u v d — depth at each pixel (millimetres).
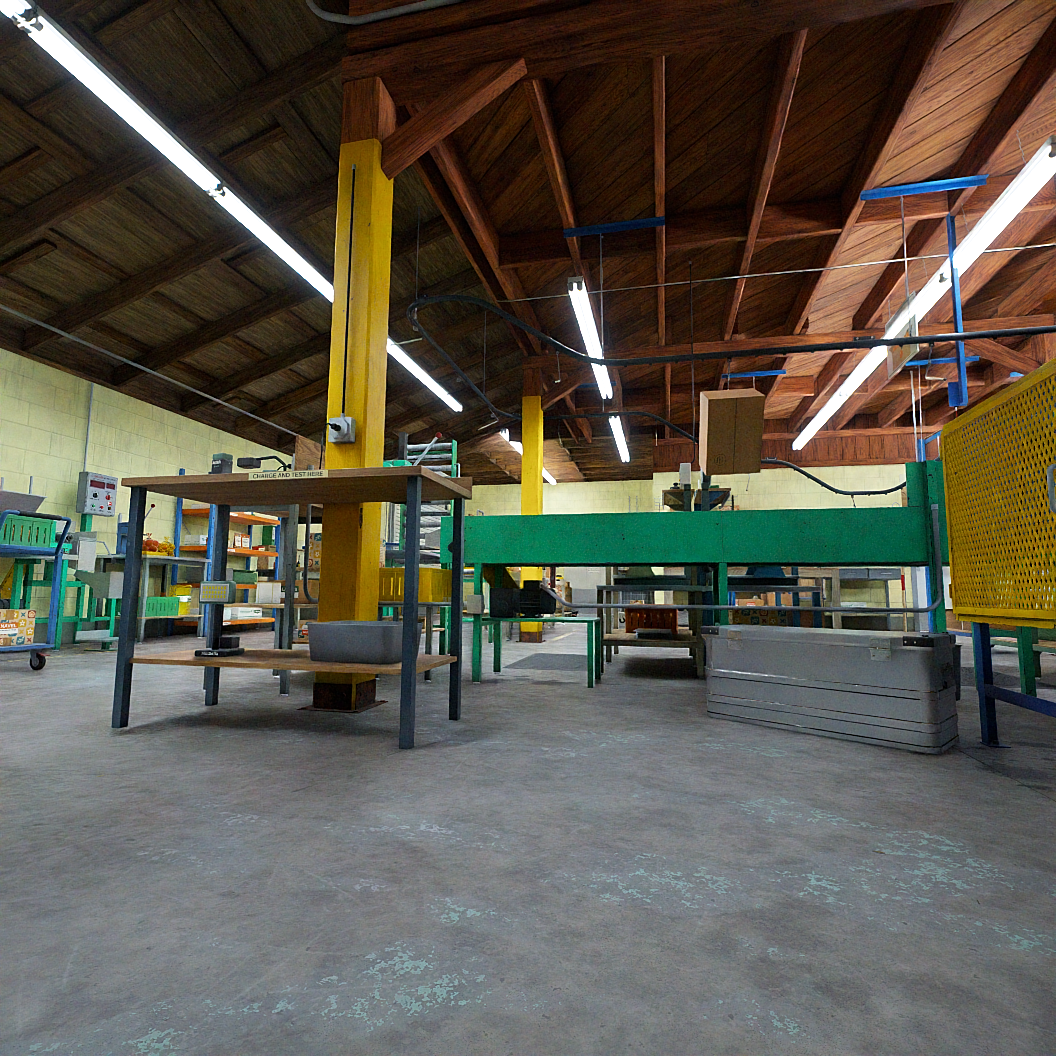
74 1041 639
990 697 2001
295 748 1843
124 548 5730
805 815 1320
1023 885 1007
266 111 3678
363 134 2735
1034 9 2814
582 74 3189
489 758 1752
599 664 3432
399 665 1988
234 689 2940
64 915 886
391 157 2745
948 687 1962
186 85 3615
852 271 5094
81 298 4958
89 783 1491
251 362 6565
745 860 1092
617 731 2115
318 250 5258
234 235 4647
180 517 6515
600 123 3522
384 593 3343
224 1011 687
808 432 7871
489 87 2690
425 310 6654
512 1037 651
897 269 4782
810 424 7710
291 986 731
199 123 3741
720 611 2957
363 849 1123
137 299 4843
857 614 8764
